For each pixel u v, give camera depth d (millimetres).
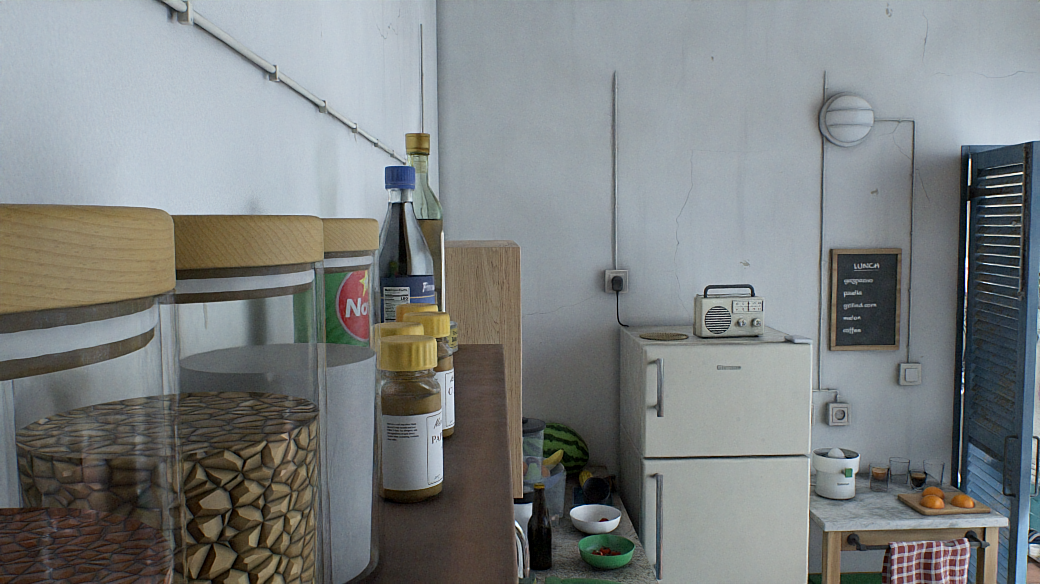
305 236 263
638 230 3121
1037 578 4229
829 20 3087
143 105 499
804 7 3080
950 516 2733
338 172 1120
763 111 3104
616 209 3102
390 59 1689
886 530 2730
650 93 3084
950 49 3110
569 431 3014
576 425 3169
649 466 2664
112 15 459
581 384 3158
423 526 486
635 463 2808
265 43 767
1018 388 2733
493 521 493
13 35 363
